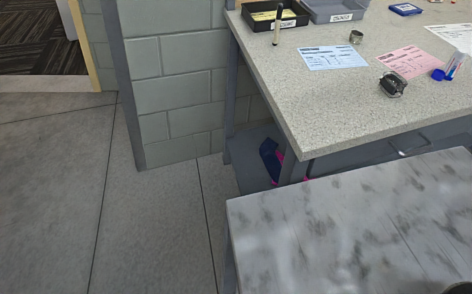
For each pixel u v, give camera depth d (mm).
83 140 1448
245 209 400
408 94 623
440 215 411
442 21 973
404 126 550
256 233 375
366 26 907
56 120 1551
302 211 402
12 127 1498
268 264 346
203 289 965
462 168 481
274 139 1276
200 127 1288
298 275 339
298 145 490
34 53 2081
